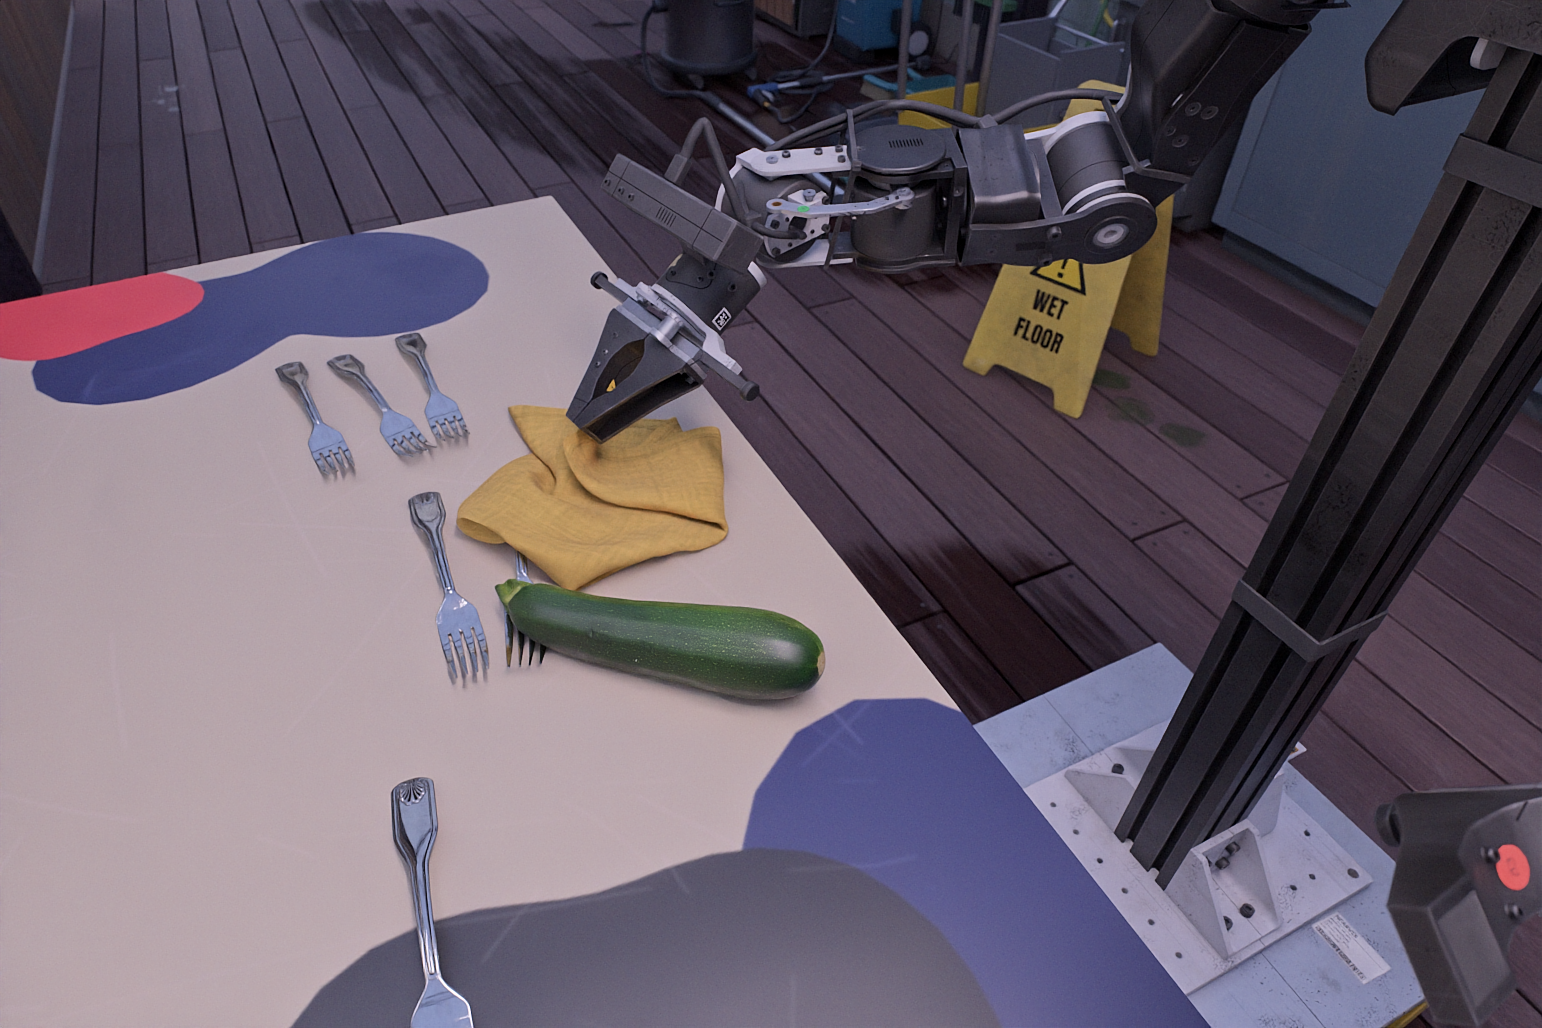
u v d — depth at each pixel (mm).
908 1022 426
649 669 549
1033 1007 431
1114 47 2374
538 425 731
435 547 630
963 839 492
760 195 634
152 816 504
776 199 622
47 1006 433
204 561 645
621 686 566
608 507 676
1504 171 420
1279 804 787
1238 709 661
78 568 641
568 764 527
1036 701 952
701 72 3569
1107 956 447
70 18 4384
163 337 857
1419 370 482
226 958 449
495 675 573
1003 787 514
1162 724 918
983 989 437
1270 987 746
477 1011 431
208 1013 430
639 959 448
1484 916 213
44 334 863
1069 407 2088
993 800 509
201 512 682
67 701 560
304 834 496
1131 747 869
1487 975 207
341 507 685
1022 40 2546
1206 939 764
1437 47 409
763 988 438
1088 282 1988
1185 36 524
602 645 552
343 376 808
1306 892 793
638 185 614
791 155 638
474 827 499
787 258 663
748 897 470
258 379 806
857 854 487
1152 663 986
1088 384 2046
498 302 896
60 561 646
